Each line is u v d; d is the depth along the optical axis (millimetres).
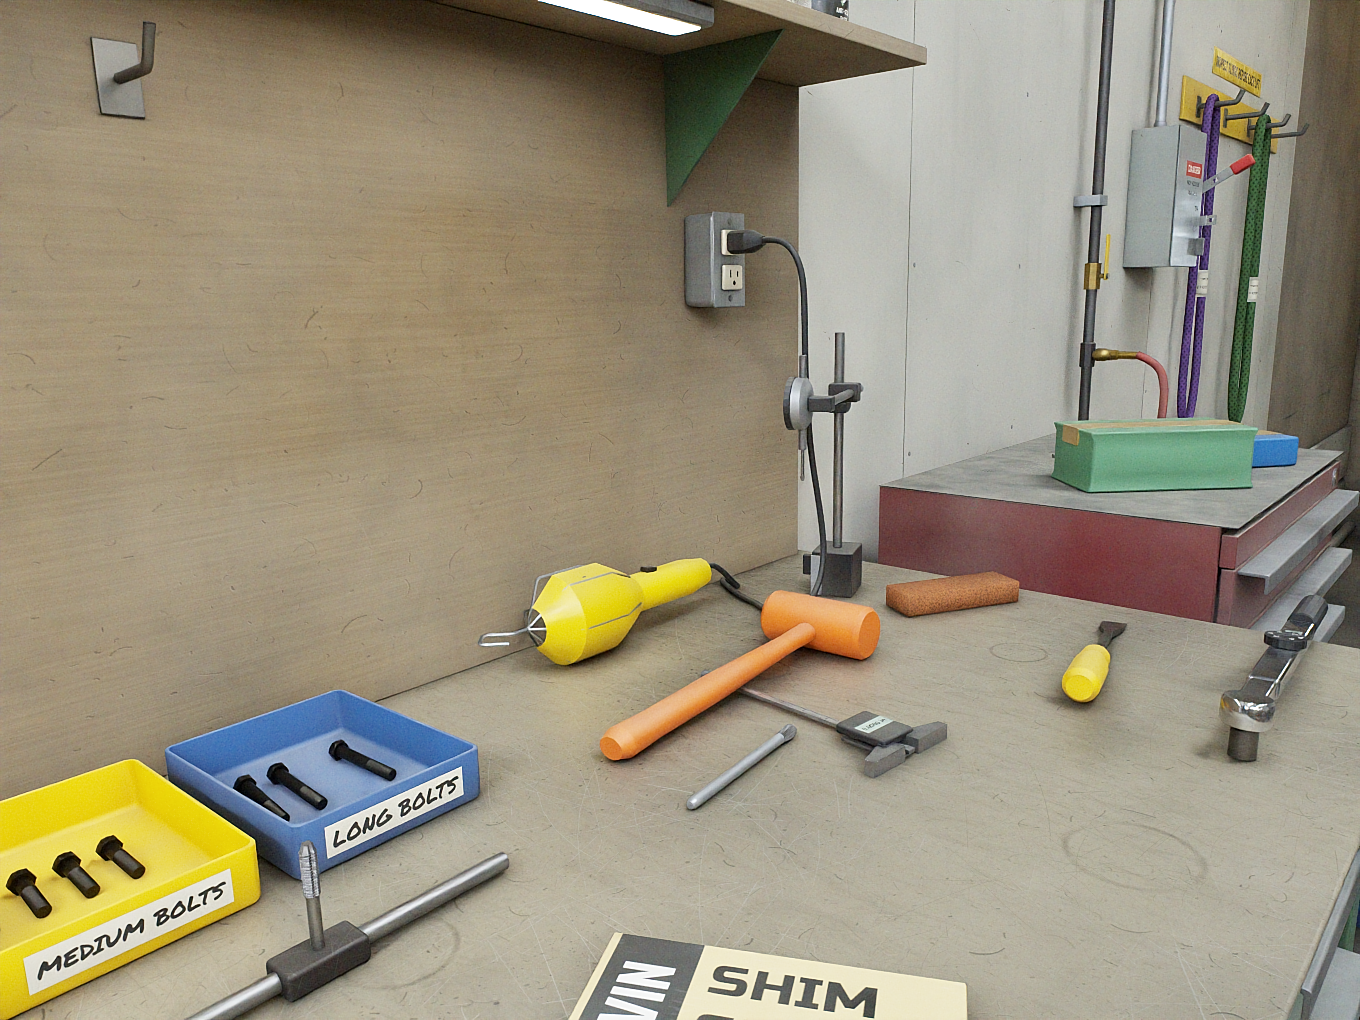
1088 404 2154
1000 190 1828
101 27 706
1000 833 694
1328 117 3820
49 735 737
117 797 741
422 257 922
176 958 581
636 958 546
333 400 873
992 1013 523
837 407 1208
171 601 791
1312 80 3550
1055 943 577
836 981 524
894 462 1660
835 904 618
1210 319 2956
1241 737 788
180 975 566
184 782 743
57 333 709
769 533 1386
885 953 572
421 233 918
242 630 838
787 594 1066
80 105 702
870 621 1016
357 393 890
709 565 1202
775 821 716
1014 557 1392
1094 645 974
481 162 958
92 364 728
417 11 888
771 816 723
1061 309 2108
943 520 1453
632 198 1112
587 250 1072
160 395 766
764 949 577
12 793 724
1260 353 3471
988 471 1602
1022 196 1900
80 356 722
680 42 1065
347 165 856
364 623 924
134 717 781
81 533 737
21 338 693
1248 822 701
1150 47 2310
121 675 770
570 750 835
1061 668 990
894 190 1556
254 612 843
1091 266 2090
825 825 710
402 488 937
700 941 586
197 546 801
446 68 917
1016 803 734
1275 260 3468
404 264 909
